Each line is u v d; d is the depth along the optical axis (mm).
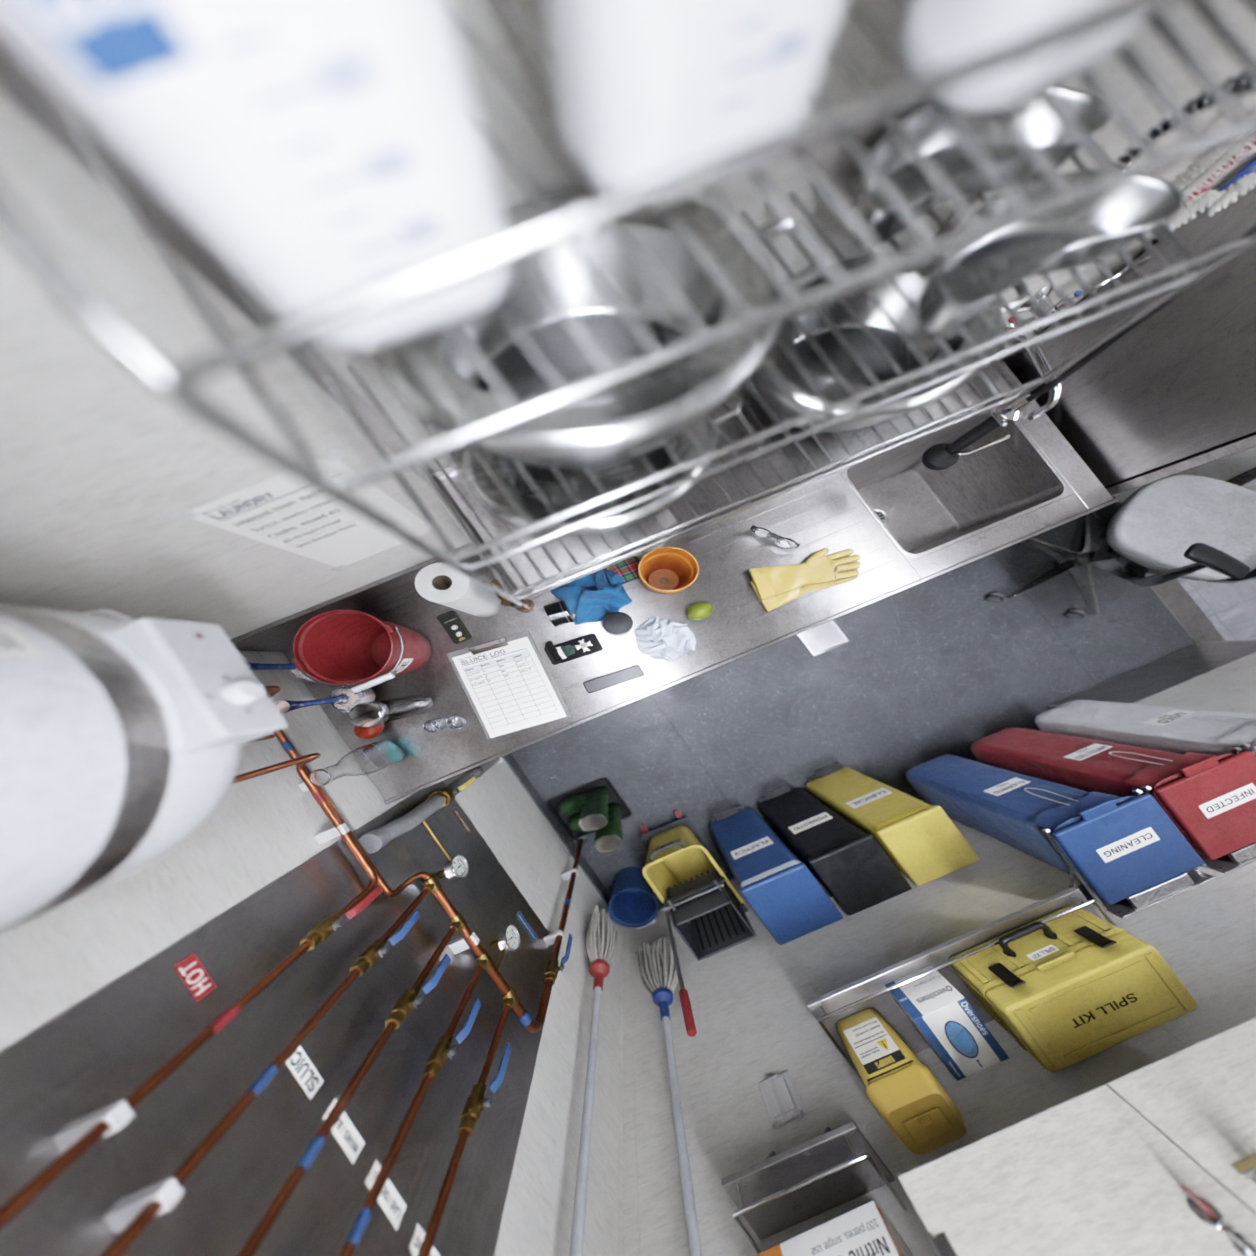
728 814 1713
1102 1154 529
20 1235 325
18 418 313
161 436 370
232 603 699
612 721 1876
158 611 635
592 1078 920
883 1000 900
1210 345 770
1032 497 1086
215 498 464
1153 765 1107
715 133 173
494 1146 690
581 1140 801
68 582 499
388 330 184
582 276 344
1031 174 365
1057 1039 762
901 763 1869
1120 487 1010
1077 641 1896
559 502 537
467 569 360
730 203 372
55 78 105
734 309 286
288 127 117
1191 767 1015
